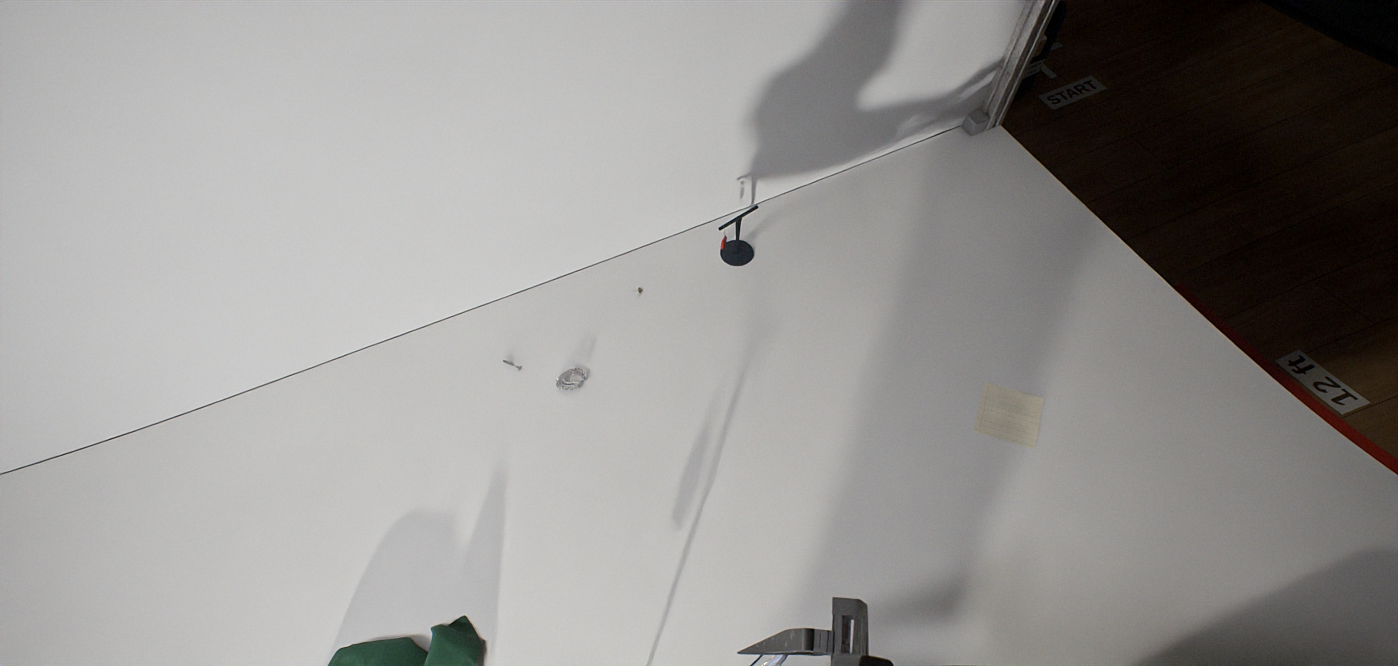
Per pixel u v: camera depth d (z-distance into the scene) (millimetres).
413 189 846
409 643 813
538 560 880
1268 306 1914
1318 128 2226
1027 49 1111
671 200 1065
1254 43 2420
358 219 846
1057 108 2288
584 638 836
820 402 986
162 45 626
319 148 754
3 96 623
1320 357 1838
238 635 841
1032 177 1192
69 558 890
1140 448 954
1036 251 1116
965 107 1216
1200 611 854
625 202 1023
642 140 943
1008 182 1187
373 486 928
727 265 1105
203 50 639
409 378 1006
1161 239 2026
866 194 1176
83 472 941
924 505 914
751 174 1100
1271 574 876
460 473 936
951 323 1051
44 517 915
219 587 868
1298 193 2104
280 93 692
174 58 636
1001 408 981
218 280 831
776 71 952
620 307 1065
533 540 892
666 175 1016
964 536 895
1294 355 1840
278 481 932
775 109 1009
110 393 901
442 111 781
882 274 1095
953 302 1069
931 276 1093
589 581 867
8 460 930
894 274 1095
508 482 929
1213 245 2015
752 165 1084
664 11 804
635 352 1026
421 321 1037
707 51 875
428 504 915
